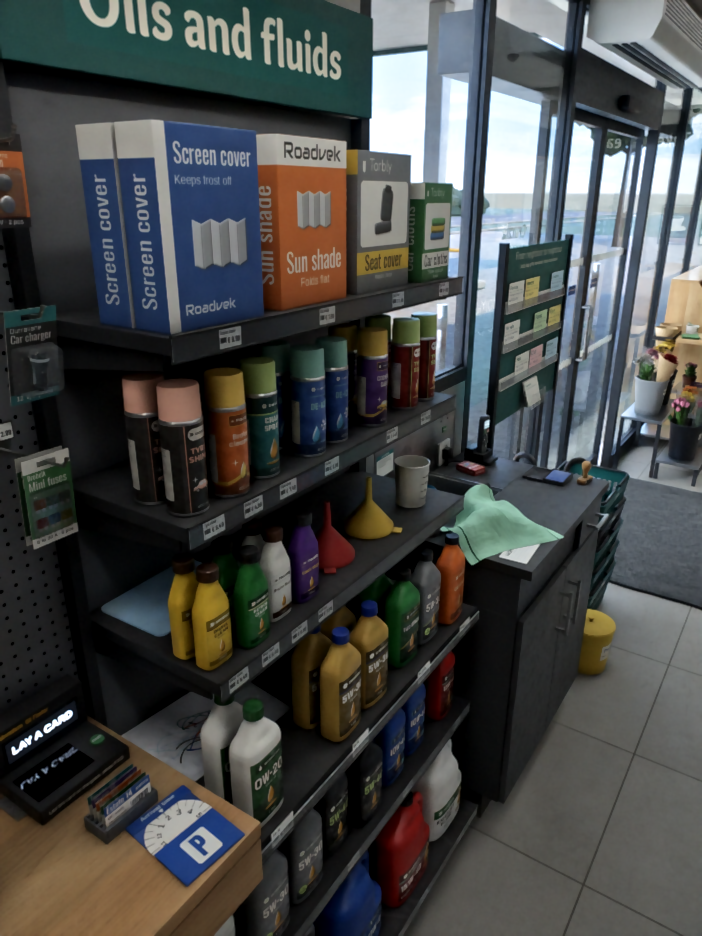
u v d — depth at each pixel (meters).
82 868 1.011
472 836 2.133
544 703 2.305
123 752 1.192
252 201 1.005
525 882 1.991
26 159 1.008
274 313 1.101
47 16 0.946
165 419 0.999
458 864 2.044
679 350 5.465
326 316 1.187
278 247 1.089
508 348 2.629
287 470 1.231
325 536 1.435
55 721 1.191
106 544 1.276
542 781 2.334
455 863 2.047
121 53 1.049
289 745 1.387
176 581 1.106
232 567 1.177
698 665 2.915
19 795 1.099
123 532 1.125
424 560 1.641
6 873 1.003
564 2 2.955
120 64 1.052
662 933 1.856
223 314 1.004
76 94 1.050
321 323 1.179
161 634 1.204
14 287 1.025
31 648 1.188
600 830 2.156
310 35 1.382
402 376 1.551
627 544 3.907
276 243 1.089
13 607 1.142
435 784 1.879
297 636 1.246
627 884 1.987
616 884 1.987
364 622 1.436
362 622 1.438
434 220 1.479
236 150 0.959
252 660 1.141
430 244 1.486
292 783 1.298
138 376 1.044
